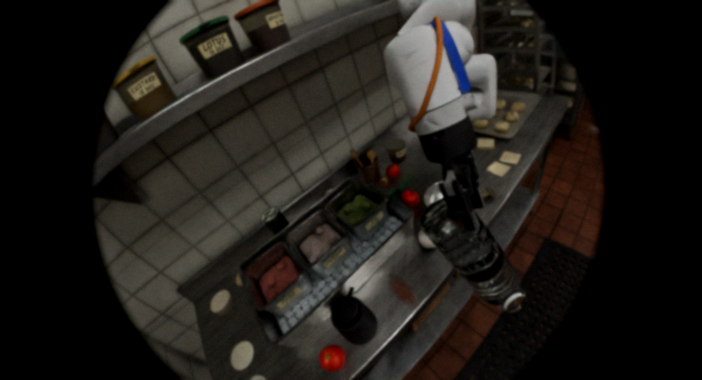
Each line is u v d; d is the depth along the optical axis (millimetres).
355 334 488
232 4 578
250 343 623
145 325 728
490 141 923
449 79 271
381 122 1104
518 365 918
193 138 655
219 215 790
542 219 1458
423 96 279
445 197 298
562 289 1089
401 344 1059
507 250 1403
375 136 1114
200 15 542
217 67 460
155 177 624
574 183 1548
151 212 646
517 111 1014
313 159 946
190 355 903
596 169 1535
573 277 1101
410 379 1072
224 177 756
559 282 1124
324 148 959
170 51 535
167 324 791
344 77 893
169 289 758
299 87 800
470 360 1040
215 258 836
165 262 721
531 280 1205
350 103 956
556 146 1883
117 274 619
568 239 1283
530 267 1266
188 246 756
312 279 702
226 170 752
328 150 975
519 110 1005
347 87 919
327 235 737
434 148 305
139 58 490
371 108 1034
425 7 377
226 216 808
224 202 785
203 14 546
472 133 294
